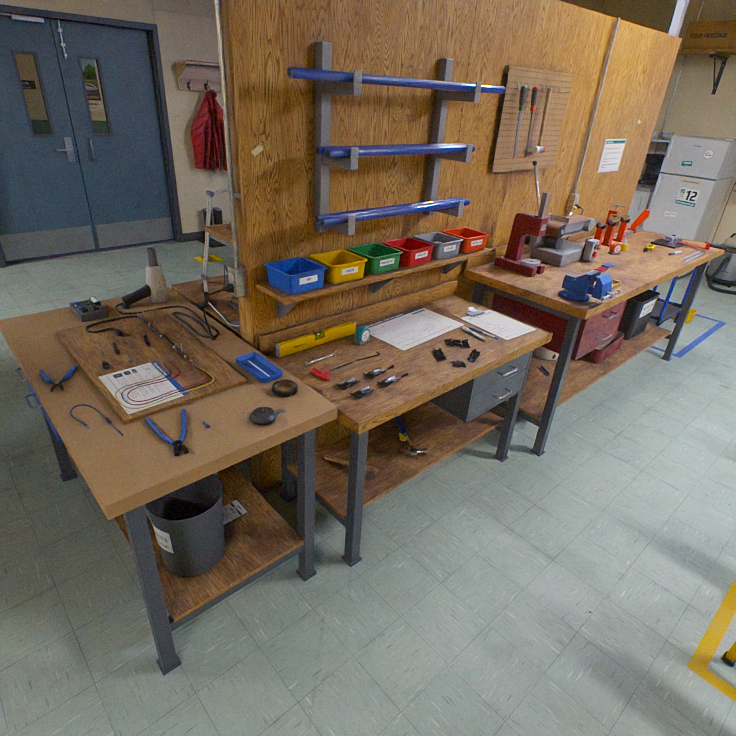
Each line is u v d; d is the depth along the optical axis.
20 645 1.663
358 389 1.776
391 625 1.800
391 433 2.445
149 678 1.595
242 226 1.742
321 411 1.553
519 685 1.641
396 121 1.977
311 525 1.829
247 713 1.522
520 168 2.620
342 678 1.628
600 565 2.088
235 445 1.384
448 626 1.809
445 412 2.635
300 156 1.755
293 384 1.656
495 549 2.131
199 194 5.794
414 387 1.810
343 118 1.810
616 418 3.081
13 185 4.682
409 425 2.513
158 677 1.599
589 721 1.557
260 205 1.727
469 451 2.711
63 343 1.838
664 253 3.188
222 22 1.460
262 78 1.557
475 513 2.309
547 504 2.387
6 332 1.898
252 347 1.904
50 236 5.045
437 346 2.116
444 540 2.158
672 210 5.496
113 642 1.689
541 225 2.515
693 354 3.958
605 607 1.914
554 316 2.458
